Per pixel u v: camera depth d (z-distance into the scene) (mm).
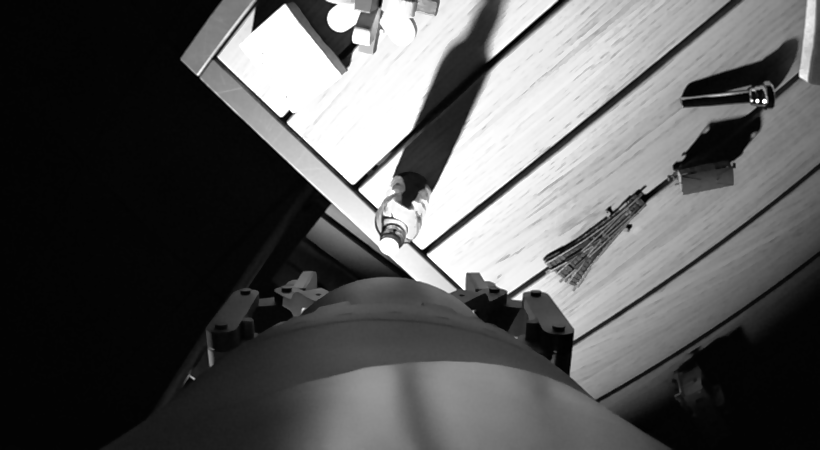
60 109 1414
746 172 469
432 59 474
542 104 478
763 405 602
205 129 1373
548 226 533
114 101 1373
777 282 518
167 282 1654
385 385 51
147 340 1815
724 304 542
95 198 1547
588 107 471
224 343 199
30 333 1975
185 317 1715
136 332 1805
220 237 1531
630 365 601
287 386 55
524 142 498
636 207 504
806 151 445
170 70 1305
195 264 1597
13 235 1709
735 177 474
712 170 450
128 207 1540
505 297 257
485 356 76
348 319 93
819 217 473
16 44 1328
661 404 622
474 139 504
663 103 455
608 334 584
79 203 1569
